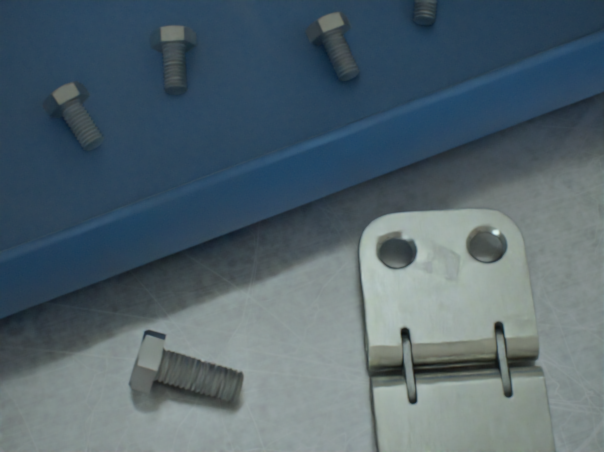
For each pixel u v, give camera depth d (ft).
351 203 1.297
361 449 1.212
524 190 1.304
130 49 1.343
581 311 1.261
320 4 1.364
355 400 1.228
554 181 1.308
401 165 1.286
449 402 1.197
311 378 1.235
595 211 1.297
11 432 1.214
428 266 1.243
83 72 1.334
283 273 1.271
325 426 1.219
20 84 1.328
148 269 1.271
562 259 1.279
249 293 1.263
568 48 1.227
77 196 1.286
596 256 1.280
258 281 1.268
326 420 1.221
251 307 1.258
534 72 1.232
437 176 1.308
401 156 1.270
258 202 1.236
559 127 1.329
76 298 1.260
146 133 1.310
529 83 1.246
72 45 1.344
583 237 1.287
